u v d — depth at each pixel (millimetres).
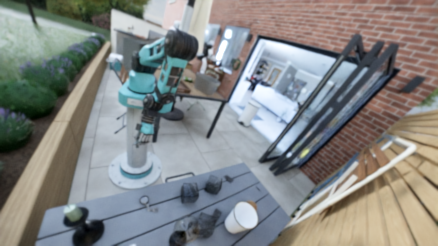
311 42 2133
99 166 1105
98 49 2888
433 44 1153
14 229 416
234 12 3611
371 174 527
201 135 2147
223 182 855
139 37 3572
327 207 680
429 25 1161
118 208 512
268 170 2022
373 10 1494
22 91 745
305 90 7106
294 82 7841
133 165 1079
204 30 1559
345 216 561
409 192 367
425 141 541
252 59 3475
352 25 1680
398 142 570
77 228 405
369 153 826
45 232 367
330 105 1371
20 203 477
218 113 1875
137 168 1109
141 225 496
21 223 436
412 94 1294
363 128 1658
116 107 1895
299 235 728
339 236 452
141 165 1123
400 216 323
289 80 7837
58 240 366
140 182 1104
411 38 1269
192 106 2936
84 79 1496
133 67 652
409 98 1314
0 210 458
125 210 517
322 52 2042
